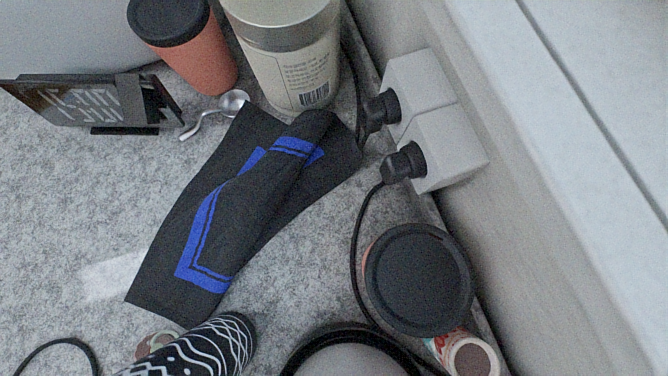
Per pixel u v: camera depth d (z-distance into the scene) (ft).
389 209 1.177
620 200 0.385
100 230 1.192
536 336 0.760
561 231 0.403
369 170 1.225
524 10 0.483
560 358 0.692
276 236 1.162
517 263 0.738
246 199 1.098
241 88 1.357
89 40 1.151
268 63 0.931
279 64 0.924
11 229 1.205
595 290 0.379
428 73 0.785
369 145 1.257
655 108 0.419
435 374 0.994
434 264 0.723
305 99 1.151
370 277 0.706
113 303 1.111
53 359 1.064
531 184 0.430
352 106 1.312
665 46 0.447
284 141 1.128
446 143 0.728
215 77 1.197
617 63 0.441
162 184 1.238
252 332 1.023
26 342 1.083
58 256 1.168
